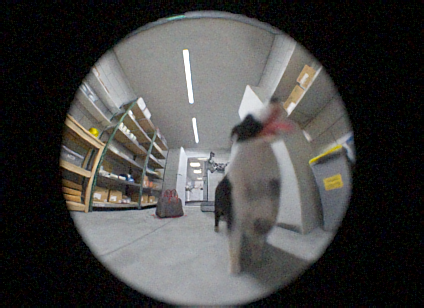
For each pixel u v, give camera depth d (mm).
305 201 383
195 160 5370
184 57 928
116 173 1196
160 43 622
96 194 564
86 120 503
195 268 241
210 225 950
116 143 1190
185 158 3414
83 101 340
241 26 404
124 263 140
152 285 96
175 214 1276
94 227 239
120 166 1312
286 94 689
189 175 8999
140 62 824
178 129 2829
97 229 244
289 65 382
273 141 214
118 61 594
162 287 102
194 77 1350
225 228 819
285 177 567
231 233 285
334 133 295
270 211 203
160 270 187
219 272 213
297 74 424
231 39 646
